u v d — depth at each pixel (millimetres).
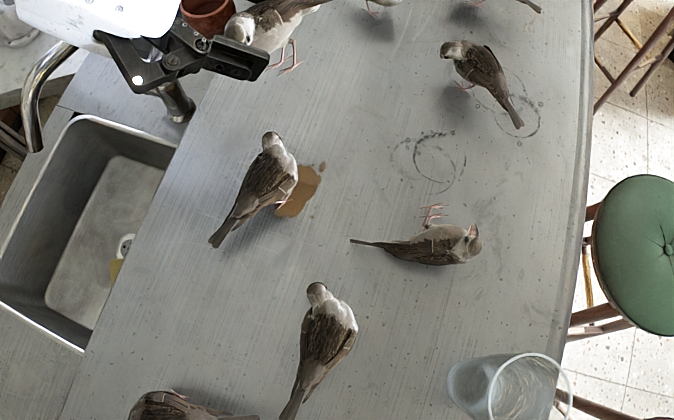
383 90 467
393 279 395
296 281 397
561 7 511
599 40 1808
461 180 427
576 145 437
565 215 410
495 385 356
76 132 698
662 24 1150
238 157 444
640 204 741
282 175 380
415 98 463
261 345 377
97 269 746
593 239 748
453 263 365
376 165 436
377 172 433
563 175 425
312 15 510
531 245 400
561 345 364
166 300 394
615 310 719
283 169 382
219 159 444
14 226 614
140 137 664
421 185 426
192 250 410
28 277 673
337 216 418
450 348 370
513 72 473
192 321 386
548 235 403
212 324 385
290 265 403
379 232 411
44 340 552
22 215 623
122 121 674
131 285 400
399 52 486
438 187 425
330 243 409
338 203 423
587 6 510
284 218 419
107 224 776
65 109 689
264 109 463
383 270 398
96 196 797
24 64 792
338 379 365
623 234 723
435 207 386
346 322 335
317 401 358
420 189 425
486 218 412
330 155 441
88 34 230
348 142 446
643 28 1841
